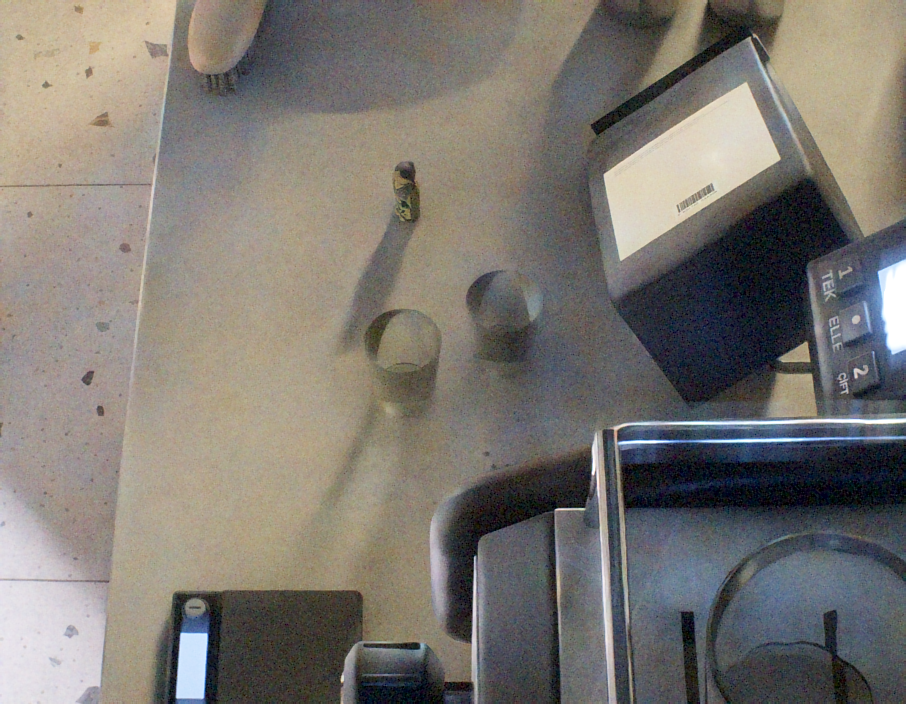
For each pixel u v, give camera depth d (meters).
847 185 1.271
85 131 2.476
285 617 1.062
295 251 1.237
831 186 1.042
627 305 0.979
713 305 0.979
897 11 1.370
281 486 1.133
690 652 0.534
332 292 1.218
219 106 1.313
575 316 1.206
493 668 0.549
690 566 0.551
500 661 0.548
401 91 1.320
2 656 2.027
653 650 0.535
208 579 1.096
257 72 1.331
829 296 0.906
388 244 1.241
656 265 0.977
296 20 1.362
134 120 2.486
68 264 2.345
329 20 1.362
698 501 0.560
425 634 1.075
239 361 1.186
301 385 1.176
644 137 1.124
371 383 1.177
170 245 1.240
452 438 1.153
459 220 1.252
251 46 1.325
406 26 1.358
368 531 1.115
